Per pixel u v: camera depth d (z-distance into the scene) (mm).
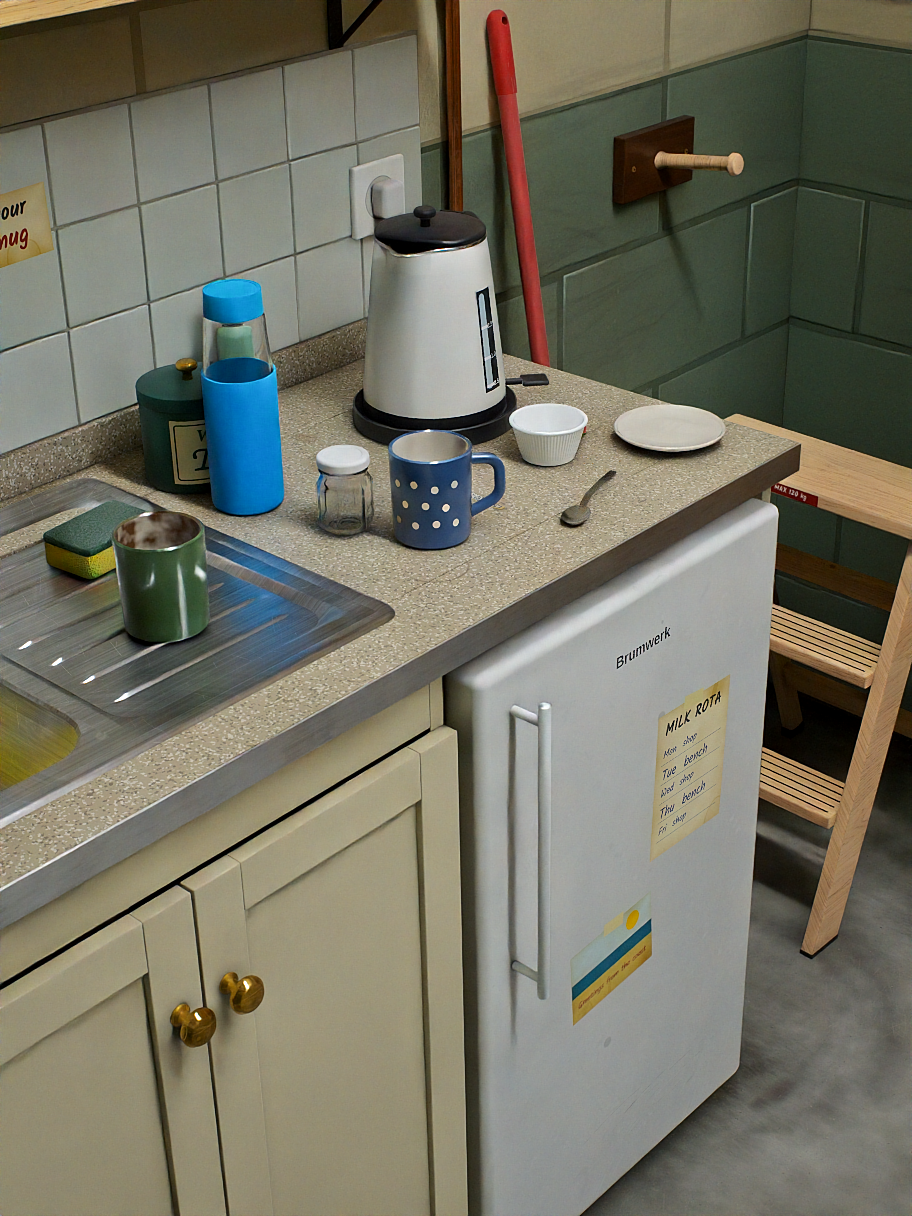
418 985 1769
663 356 2715
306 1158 1718
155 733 1466
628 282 2591
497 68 2215
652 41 2464
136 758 1441
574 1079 2013
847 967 2578
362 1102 1759
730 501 1887
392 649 1585
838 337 2898
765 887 2744
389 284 1912
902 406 2863
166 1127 1541
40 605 1670
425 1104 1845
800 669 2986
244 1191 1646
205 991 1520
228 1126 1599
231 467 1798
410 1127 1837
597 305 2553
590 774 1840
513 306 2417
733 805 2096
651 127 2501
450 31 2139
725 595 1933
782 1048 2436
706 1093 2284
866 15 2661
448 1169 1903
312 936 1619
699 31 2535
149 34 1846
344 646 1592
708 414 1994
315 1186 1743
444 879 1732
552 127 2362
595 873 1908
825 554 3072
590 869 1898
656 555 1863
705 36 2549
